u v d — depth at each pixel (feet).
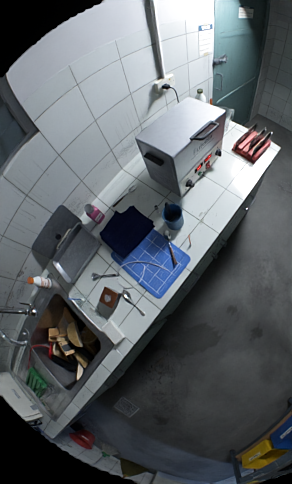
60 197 2.300
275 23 2.726
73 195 2.517
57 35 0.523
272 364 4.495
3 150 1.160
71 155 2.062
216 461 3.160
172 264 2.647
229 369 4.515
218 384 4.376
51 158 1.799
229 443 3.550
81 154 2.205
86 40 0.951
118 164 3.005
